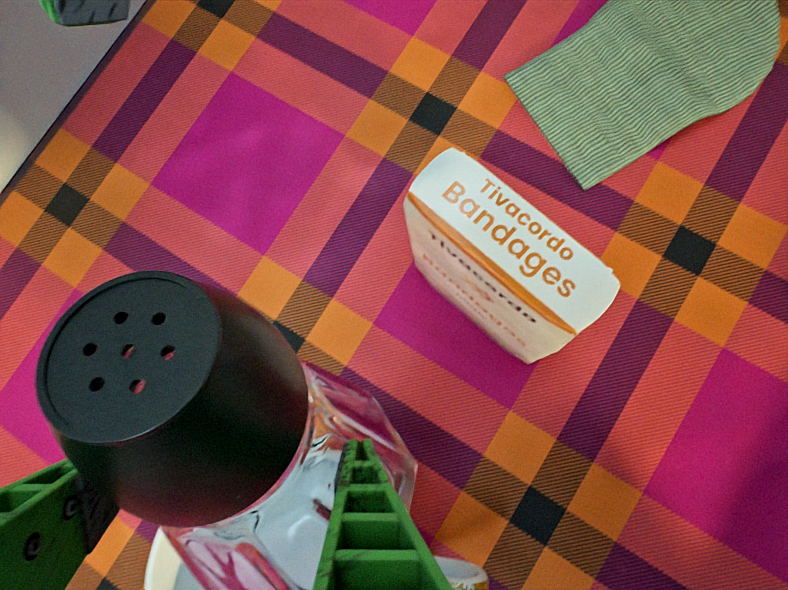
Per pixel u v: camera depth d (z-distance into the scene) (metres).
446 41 0.304
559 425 0.260
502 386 0.265
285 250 0.289
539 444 0.259
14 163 0.308
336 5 0.315
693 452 0.252
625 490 0.252
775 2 0.282
